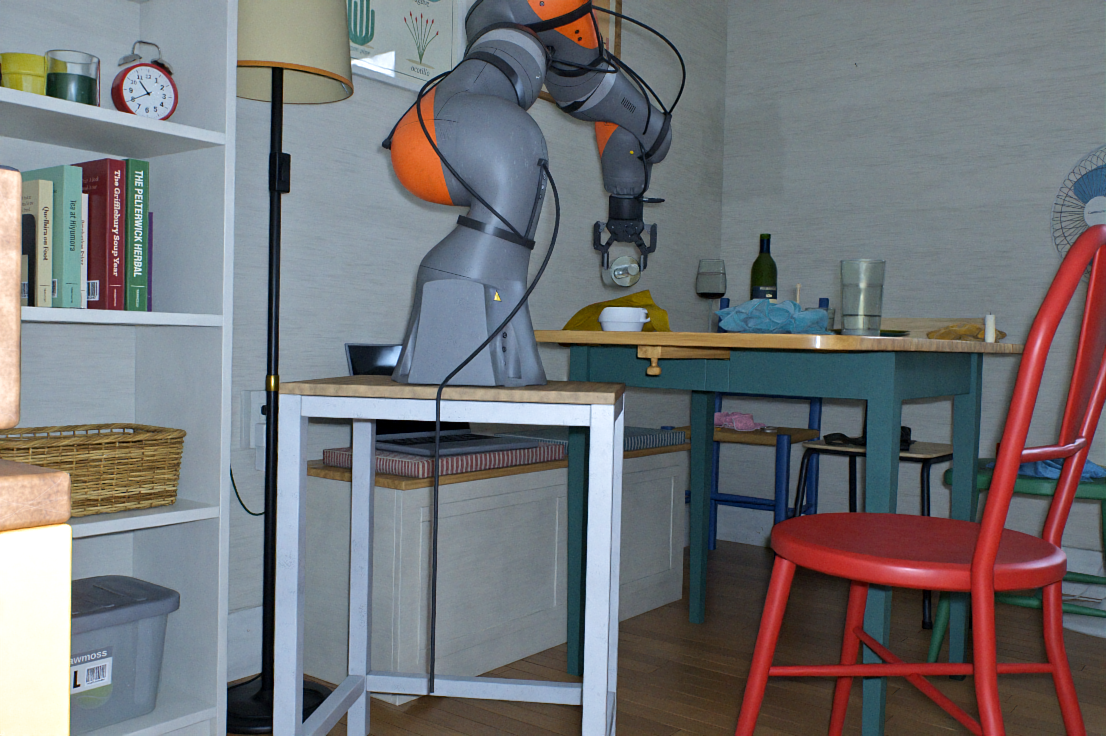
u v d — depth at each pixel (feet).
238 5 5.826
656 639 8.076
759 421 11.986
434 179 4.904
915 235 10.850
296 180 7.155
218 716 5.702
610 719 5.162
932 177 10.736
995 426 10.372
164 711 5.588
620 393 5.011
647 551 8.863
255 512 6.985
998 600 7.334
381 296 7.850
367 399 4.548
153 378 6.061
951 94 10.610
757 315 5.028
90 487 5.205
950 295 10.634
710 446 8.547
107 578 5.938
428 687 5.703
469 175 4.841
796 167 11.673
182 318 5.424
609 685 5.582
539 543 7.605
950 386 6.769
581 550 7.094
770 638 4.763
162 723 5.423
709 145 11.956
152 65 5.547
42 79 5.281
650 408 11.116
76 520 5.113
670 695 6.795
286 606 4.611
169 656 5.982
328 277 7.421
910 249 10.884
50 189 5.199
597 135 6.911
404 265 8.035
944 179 10.661
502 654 7.303
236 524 6.864
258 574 7.025
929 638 8.299
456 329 4.656
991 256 10.381
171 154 5.924
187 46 5.814
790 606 9.213
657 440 8.857
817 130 11.514
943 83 10.659
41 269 5.178
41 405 5.730
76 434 5.792
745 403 12.095
